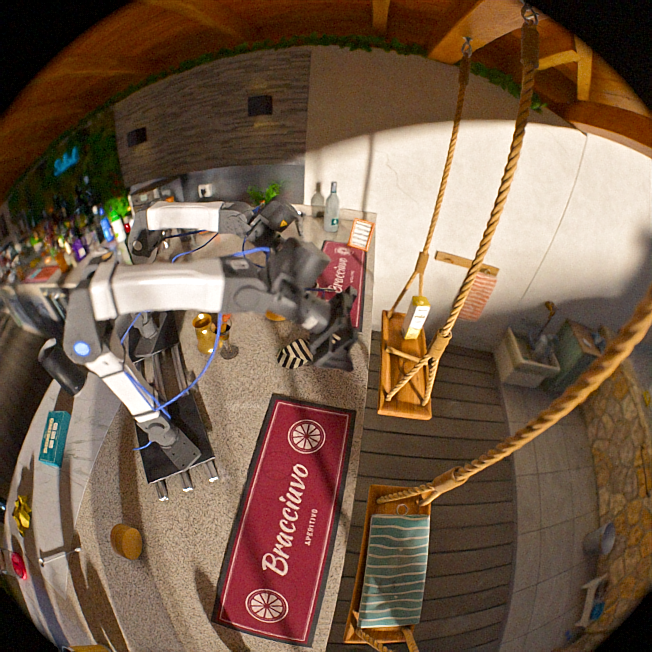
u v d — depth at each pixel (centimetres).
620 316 133.1
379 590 53.3
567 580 67.5
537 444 150.0
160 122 93.9
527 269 142.3
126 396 36.1
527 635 46.1
